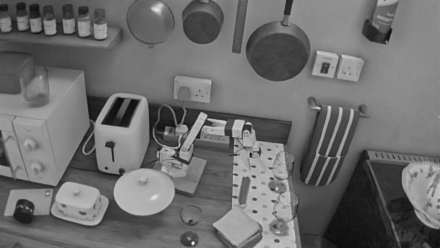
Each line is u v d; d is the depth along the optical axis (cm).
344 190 164.8
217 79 134.1
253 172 131.4
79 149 129.4
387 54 124.1
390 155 146.3
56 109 105.6
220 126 111.9
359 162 149.7
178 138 139.0
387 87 132.0
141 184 101.8
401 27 117.7
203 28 111.2
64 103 111.5
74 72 123.4
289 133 144.7
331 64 124.0
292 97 136.9
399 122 141.0
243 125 108.5
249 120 141.7
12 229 95.3
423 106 135.9
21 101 104.6
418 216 117.5
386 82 130.8
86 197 102.0
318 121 133.0
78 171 120.0
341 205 163.3
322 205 171.2
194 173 124.8
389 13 106.0
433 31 117.2
